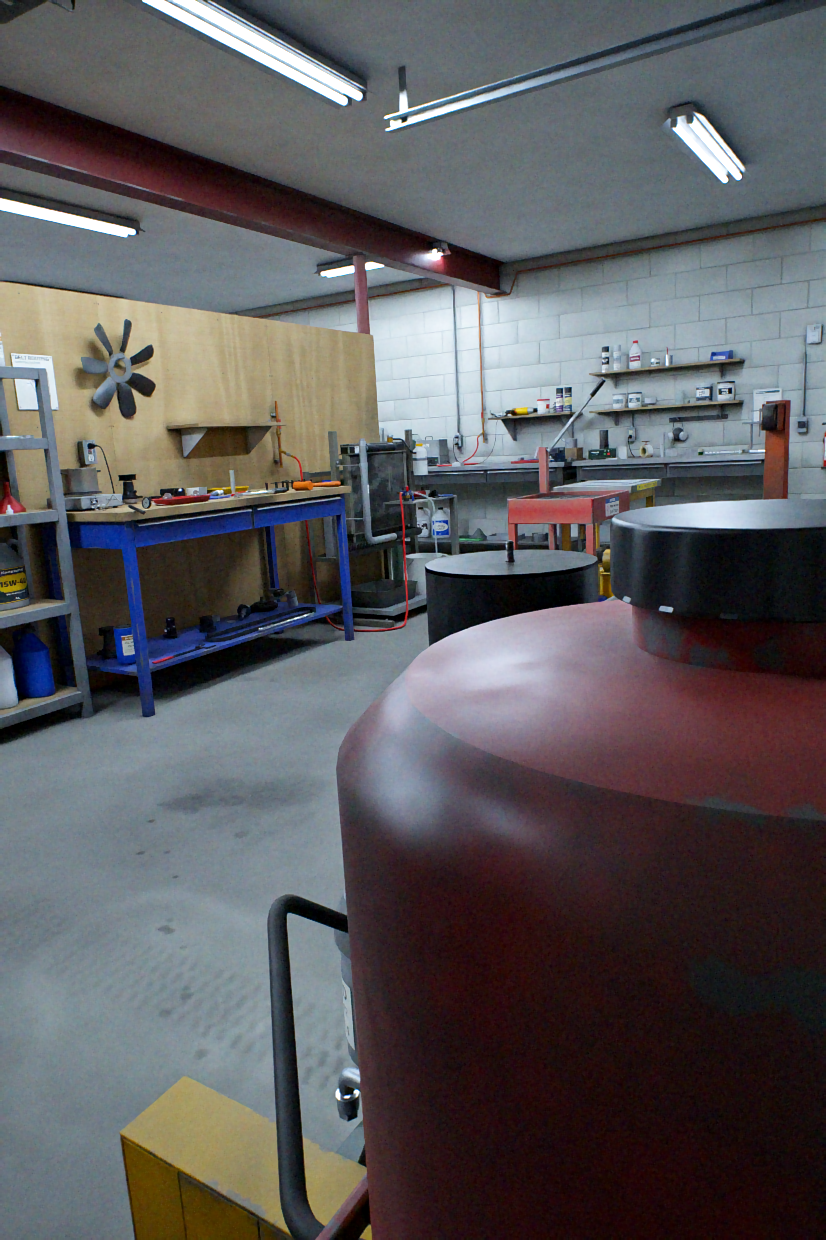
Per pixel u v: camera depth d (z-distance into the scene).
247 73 3.538
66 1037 1.630
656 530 0.151
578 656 0.169
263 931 1.955
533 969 0.109
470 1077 0.122
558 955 0.106
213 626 4.390
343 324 8.654
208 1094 0.515
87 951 1.914
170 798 2.752
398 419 8.522
